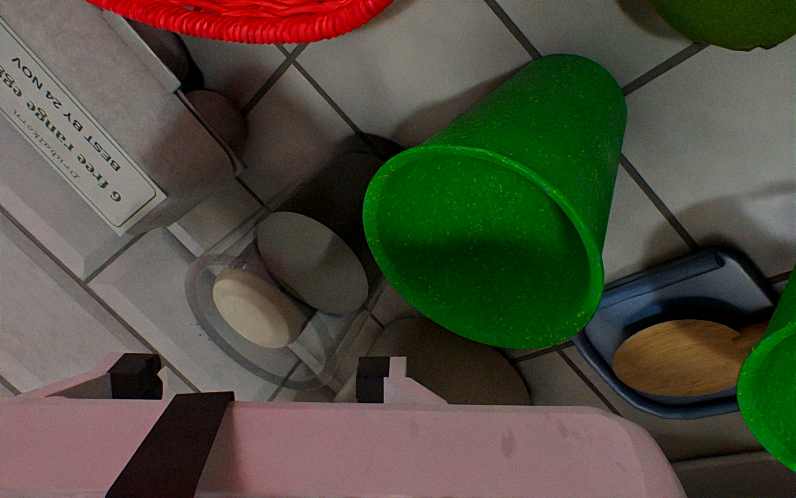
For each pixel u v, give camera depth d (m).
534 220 0.286
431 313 0.260
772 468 0.365
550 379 0.417
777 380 0.225
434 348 0.411
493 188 0.292
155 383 0.215
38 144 0.385
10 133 0.466
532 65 0.276
